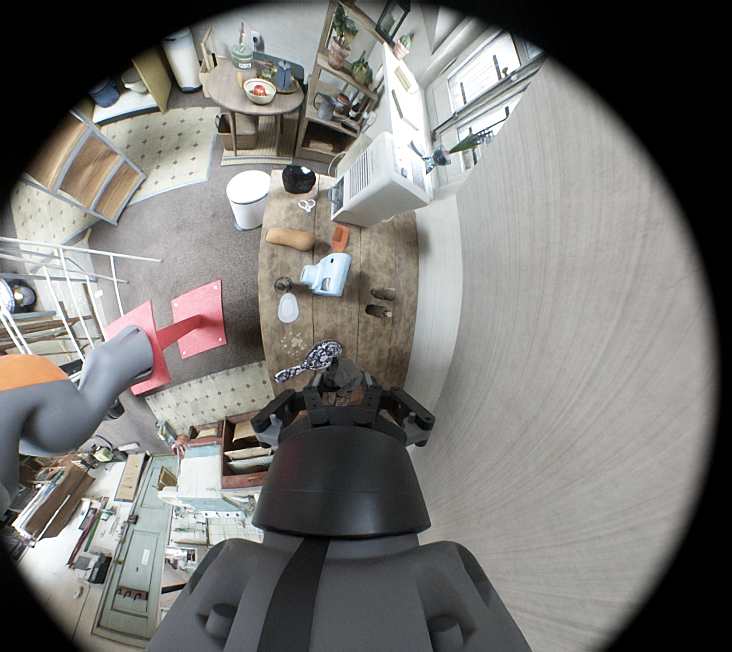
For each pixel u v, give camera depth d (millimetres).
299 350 451
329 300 417
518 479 68
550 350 54
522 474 65
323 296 403
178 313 585
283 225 236
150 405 599
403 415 120
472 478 191
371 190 122
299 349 449
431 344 567
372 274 426
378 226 330
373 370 620
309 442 53
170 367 701
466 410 327
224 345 969
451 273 361
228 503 595
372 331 533
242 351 1075
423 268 465
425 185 87
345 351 523
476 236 159
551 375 54
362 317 490
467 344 360
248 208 326
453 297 400
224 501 567
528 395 100
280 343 414
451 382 470
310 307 404
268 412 109
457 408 388
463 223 184
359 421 89
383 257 405
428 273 455
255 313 994
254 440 1420
